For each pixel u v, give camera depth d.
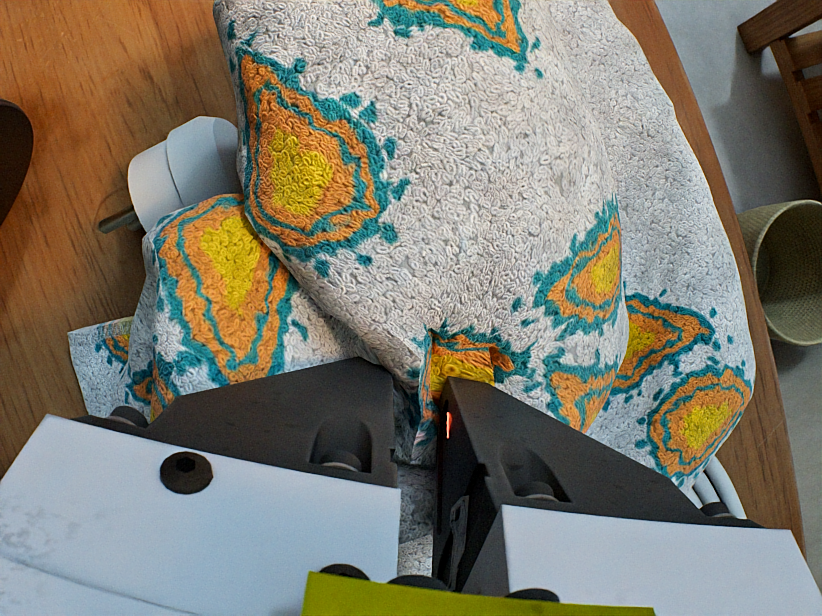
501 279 0.114
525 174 0.110
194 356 0.108
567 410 0.122
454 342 0.121
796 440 0.679
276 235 0.113
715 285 0.176
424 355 0.115
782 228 0.951
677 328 0.179
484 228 0.111
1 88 0.204
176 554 0.053
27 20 0.201
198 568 0.053
